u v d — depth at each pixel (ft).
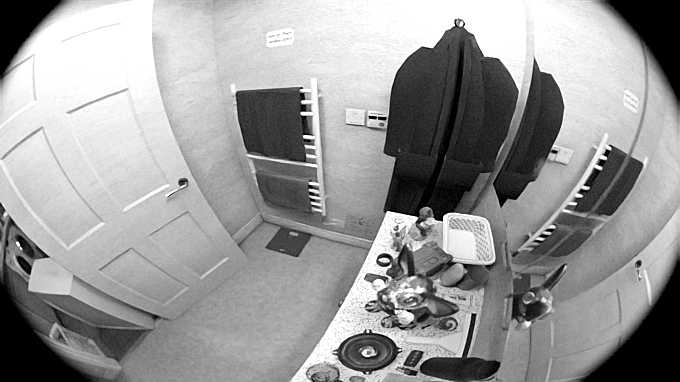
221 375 1.800
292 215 5.416
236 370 2.017
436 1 1.401
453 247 2.085
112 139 1.603
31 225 0.628
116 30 0.845
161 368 1.430
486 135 2.075
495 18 1.261
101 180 1.620
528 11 0.871
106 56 0.991
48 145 0.836
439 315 0.734
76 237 1.314
